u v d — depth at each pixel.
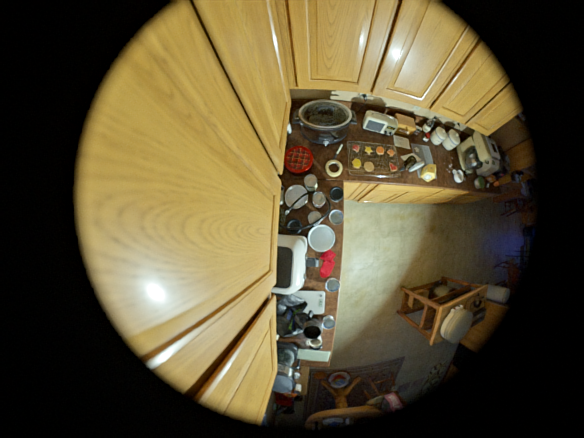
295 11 0.282
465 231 1.717
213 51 0.127
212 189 0.166
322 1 0.241
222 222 0.190
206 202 0.154
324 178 1.062
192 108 0.118
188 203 0.123
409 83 0.521
